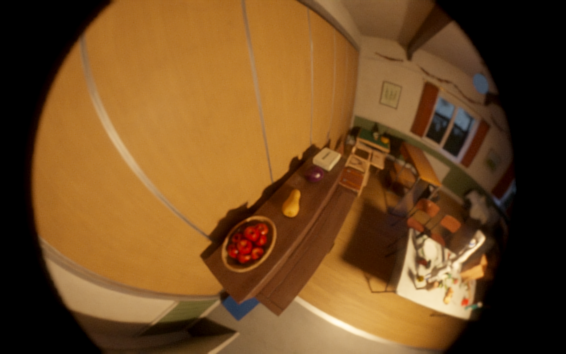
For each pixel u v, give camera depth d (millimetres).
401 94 1598
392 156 2623
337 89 1339
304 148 1257
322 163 1071
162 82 248
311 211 836
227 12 214
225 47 325
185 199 514
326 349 631
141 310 306
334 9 463
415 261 650
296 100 828
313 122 1178
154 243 427
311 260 922
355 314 893
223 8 191
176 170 434
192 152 462
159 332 422
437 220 1304
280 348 732
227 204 754
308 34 553
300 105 892
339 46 919
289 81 685
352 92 2027
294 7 340
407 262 684
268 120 719
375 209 1894
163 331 470
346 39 978
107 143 179
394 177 2004
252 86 526
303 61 675
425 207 1009
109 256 216
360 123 2808
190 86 330
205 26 214
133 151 269
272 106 689
